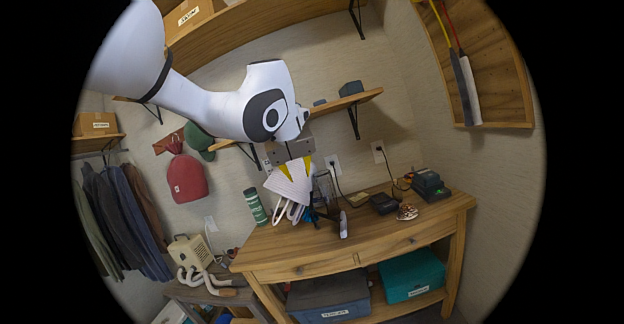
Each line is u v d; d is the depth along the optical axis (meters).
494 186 0.380
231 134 0.266
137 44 0.082
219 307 1.115
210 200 0.959
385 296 0.697
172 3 0.689
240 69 0.809
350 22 0.727
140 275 0.884
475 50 0.293
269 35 0.767
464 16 0.269
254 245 0.656
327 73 0.788
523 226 0.265
